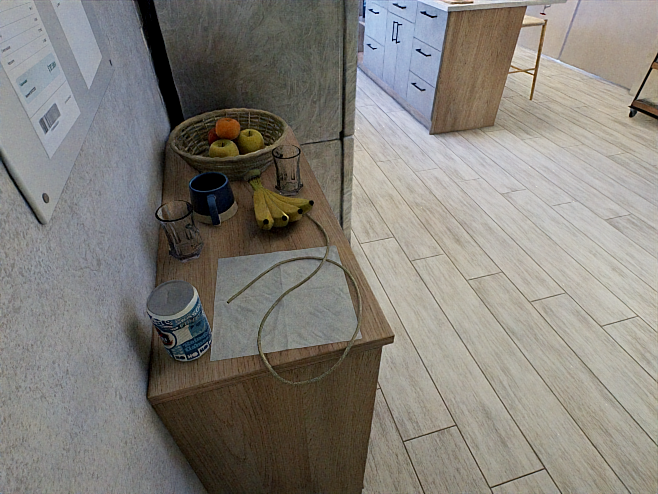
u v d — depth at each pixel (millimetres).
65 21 496
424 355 1575
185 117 1300
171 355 579
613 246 2067
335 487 1010
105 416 408
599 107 3502
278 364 582
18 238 314
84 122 494
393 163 2769
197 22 1139
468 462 1268
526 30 4903
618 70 3884
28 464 273
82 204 455
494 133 3120
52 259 362
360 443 867
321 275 721
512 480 1228
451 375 1506
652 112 3107
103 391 415
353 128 1500
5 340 275
